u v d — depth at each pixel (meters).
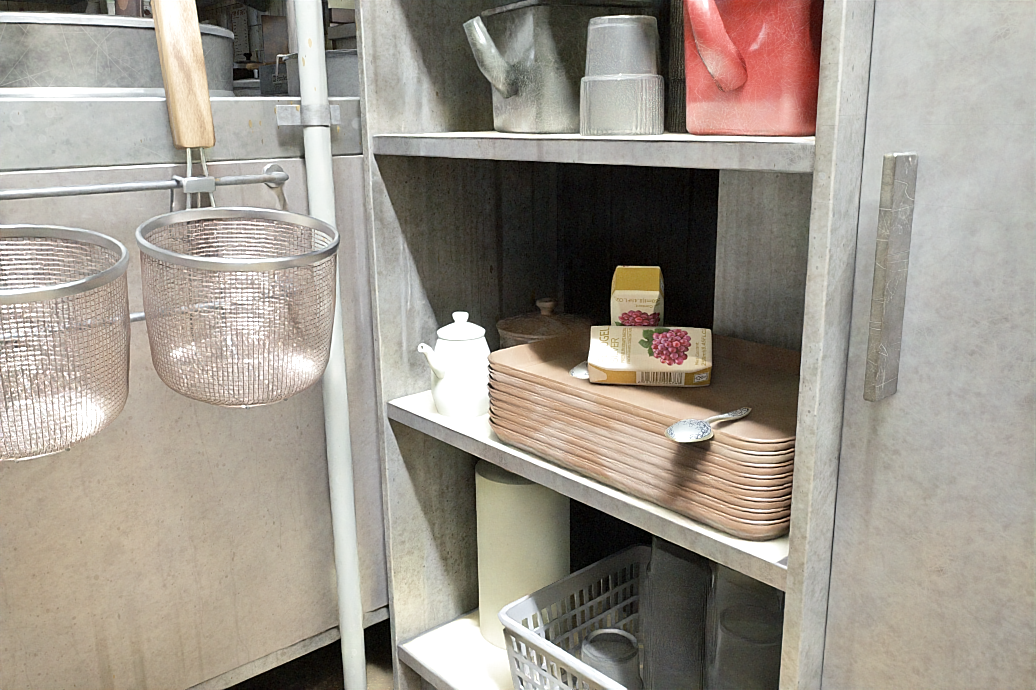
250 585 0.901
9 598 0.752
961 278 0.485
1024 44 0.441
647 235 1.152
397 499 0.962
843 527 0.568
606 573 0.952
